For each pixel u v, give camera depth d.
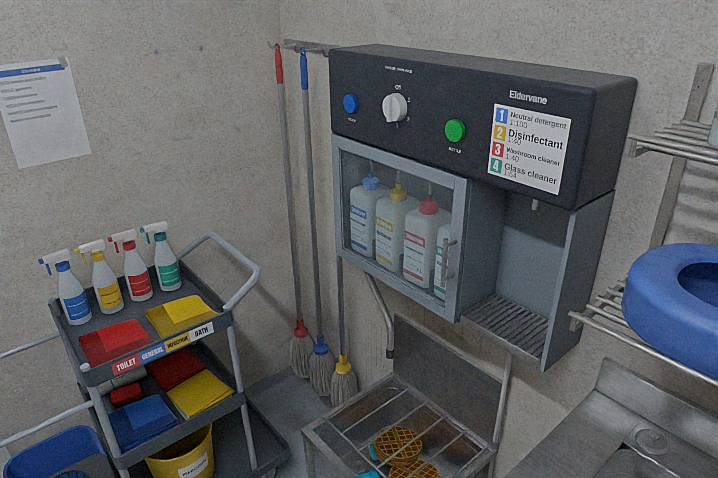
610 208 1.091
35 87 1.413
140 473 1.899
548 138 0.954
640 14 0.932
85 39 1.455
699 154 0.698
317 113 1.844
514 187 1.050
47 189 1.528
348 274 2.023
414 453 1.793
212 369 1.875
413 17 1.359
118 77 1.552
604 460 1.061
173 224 1.849
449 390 1.726
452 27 1.272
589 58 1.033
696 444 1.084
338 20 1.597
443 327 1.669
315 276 2.051
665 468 1.039
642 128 0.995
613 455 1.080
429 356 1.754
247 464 1.938
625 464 1.103
